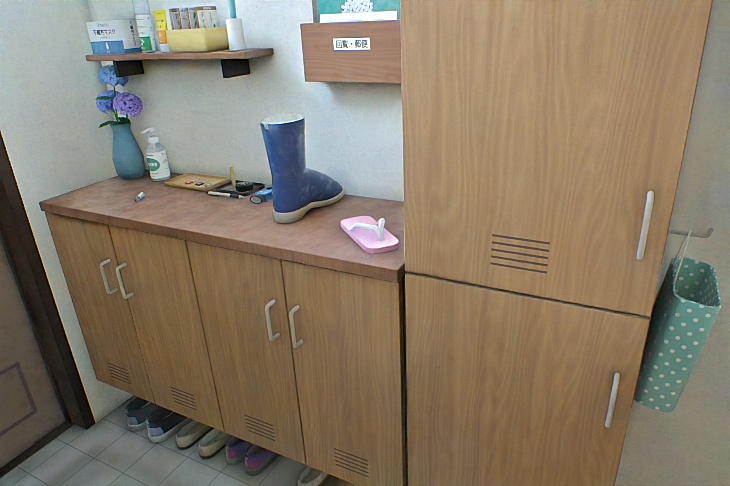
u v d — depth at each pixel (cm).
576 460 111.9
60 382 203.4
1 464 191.0
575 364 103.3
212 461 191.7
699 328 98.9
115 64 172.3
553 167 90.9
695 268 114.3
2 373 186.5
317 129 158.6
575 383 104.9
